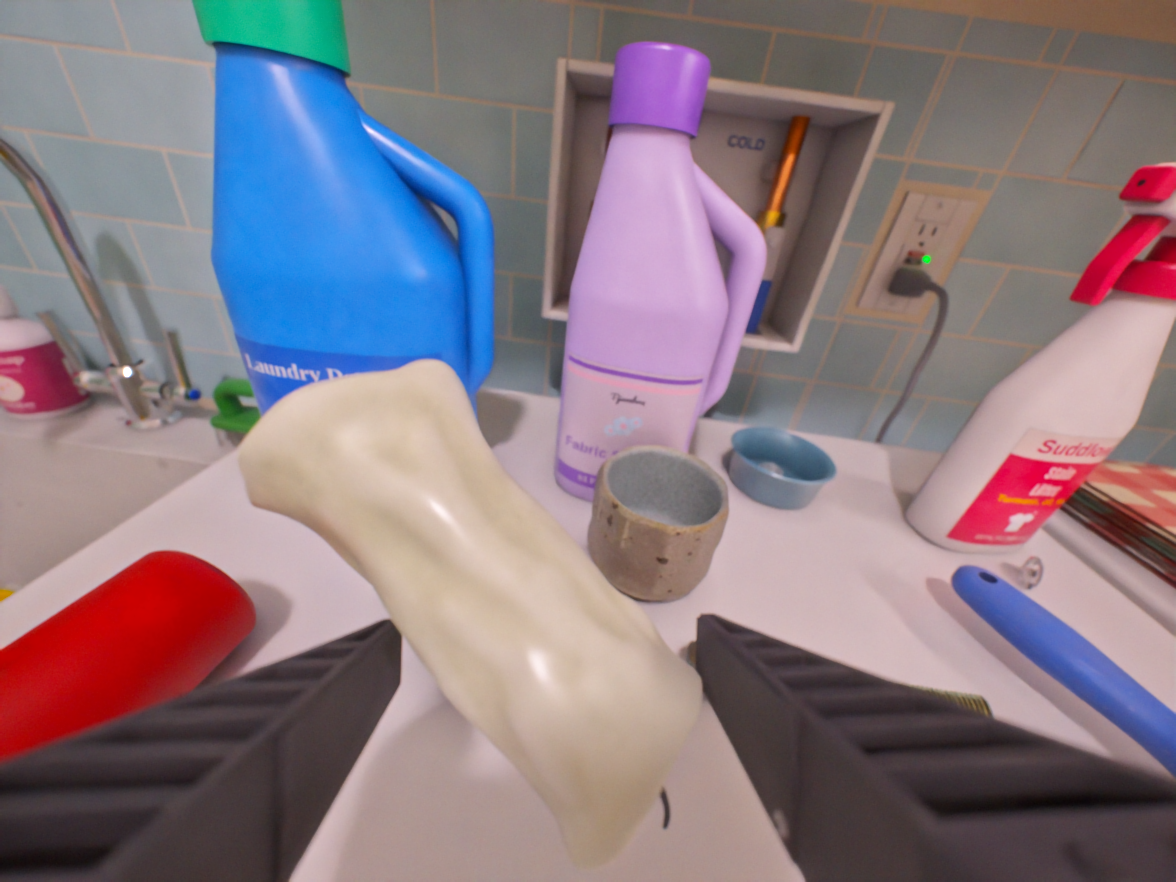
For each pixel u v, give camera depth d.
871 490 0.376
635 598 0.240
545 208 0.441
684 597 0.250
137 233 0.488
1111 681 0.196
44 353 0.498
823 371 0.507
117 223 0.484
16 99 0.429
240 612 0.177
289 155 0.189
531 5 0.362
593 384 0.265
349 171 0.197
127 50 0.401
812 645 0.232
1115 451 0.530
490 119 0.405
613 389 0.262
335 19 0.191
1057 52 0.351
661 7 0.356
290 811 0.059
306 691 0.067
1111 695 0.193
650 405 0.264
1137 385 0.249
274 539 0.250
